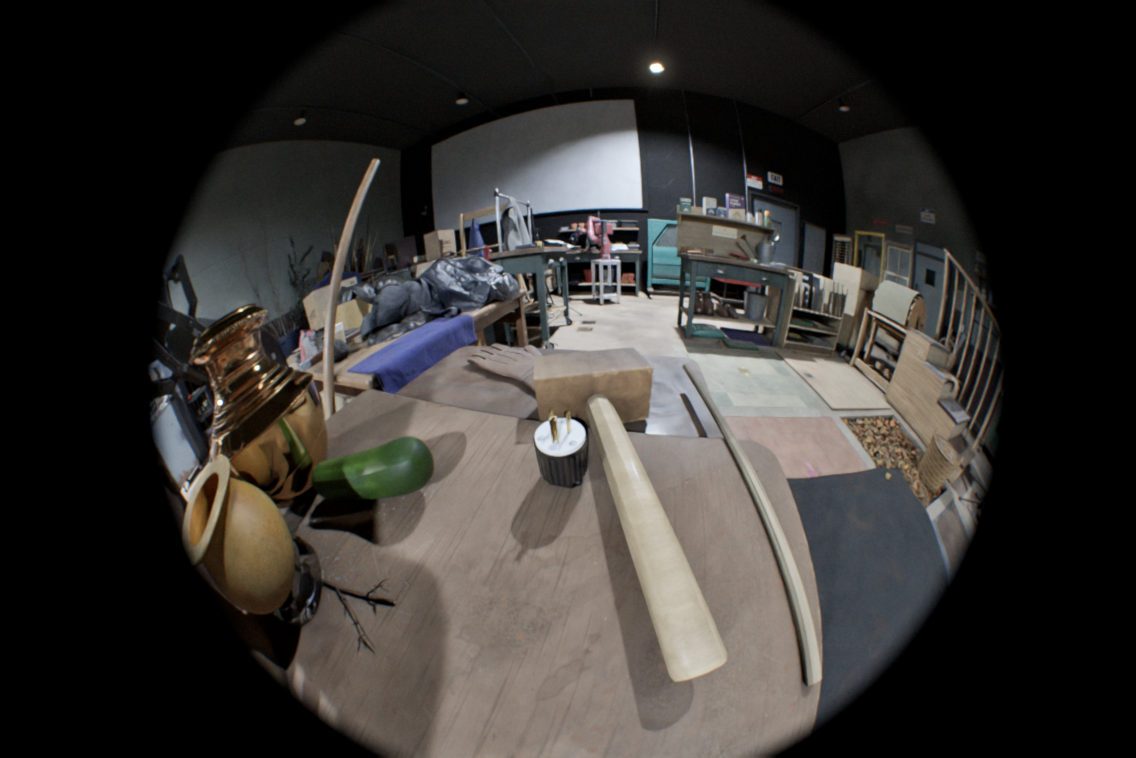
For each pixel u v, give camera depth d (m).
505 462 0.215
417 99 1.804
